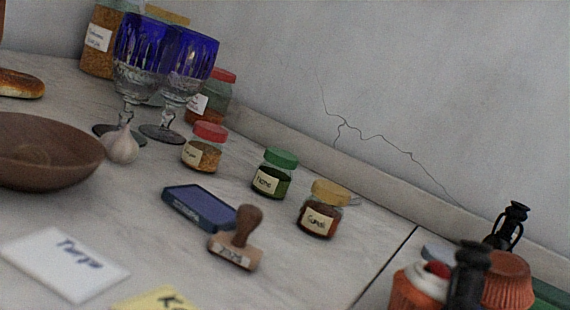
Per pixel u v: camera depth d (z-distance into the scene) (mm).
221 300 394
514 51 753
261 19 962
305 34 919
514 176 764
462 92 793
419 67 823
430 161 823
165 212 511
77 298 329
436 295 426
